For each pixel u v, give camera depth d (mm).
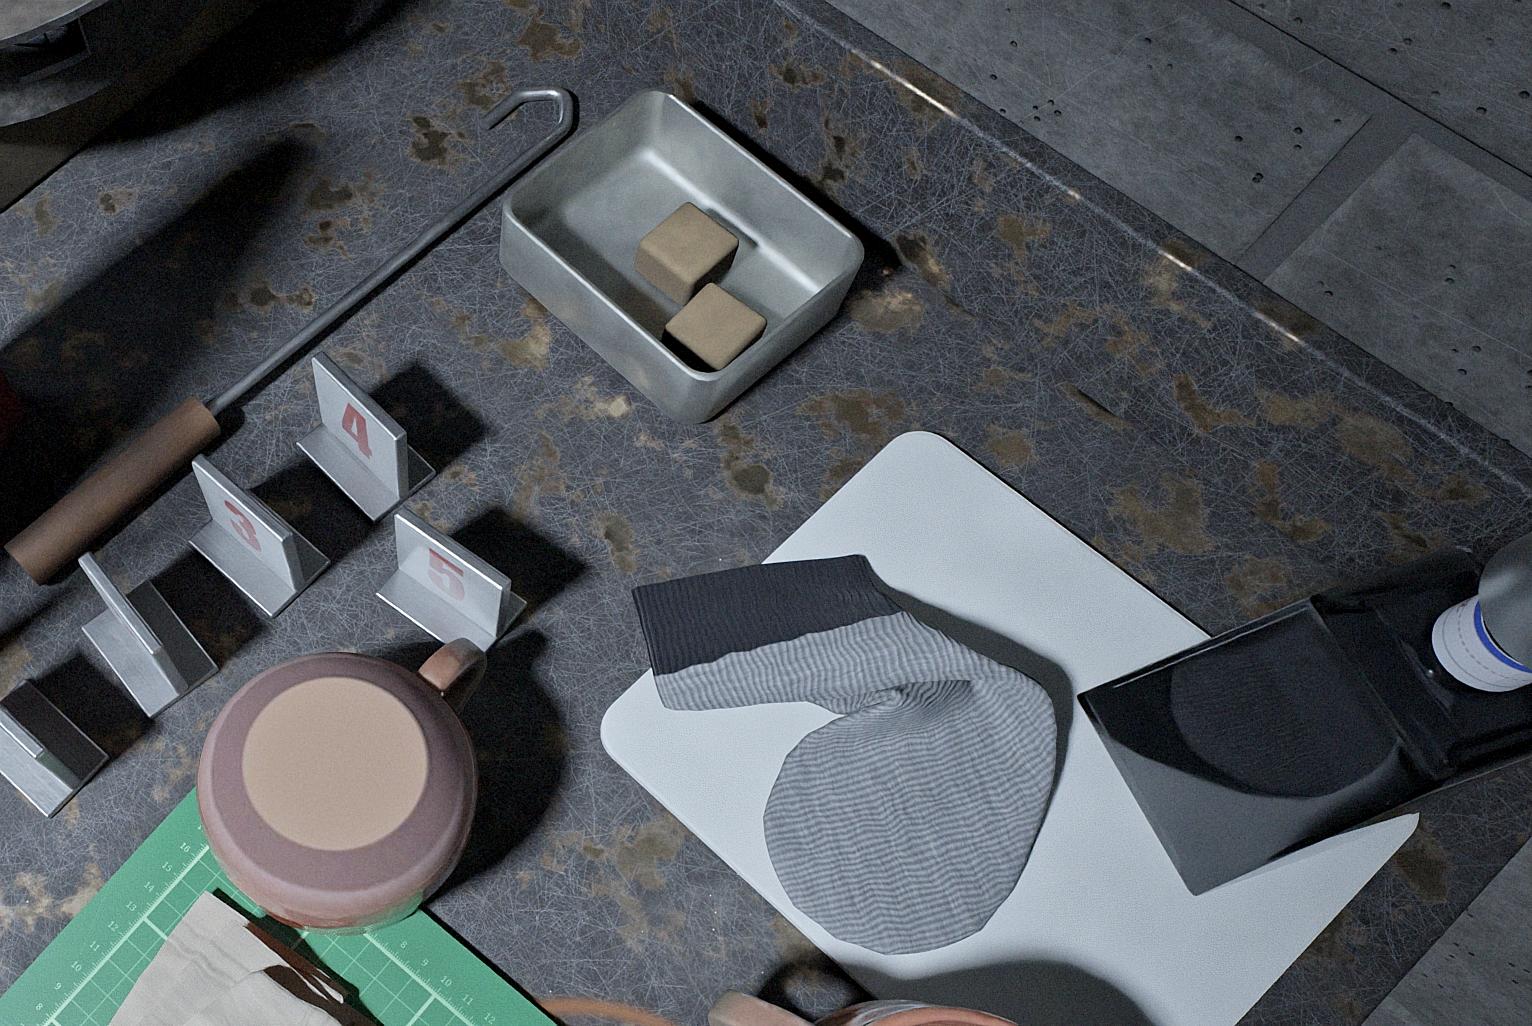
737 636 480
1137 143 438
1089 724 472
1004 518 499
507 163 578
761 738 483
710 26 528
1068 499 504
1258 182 416
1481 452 411
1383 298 411
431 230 561
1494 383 404
